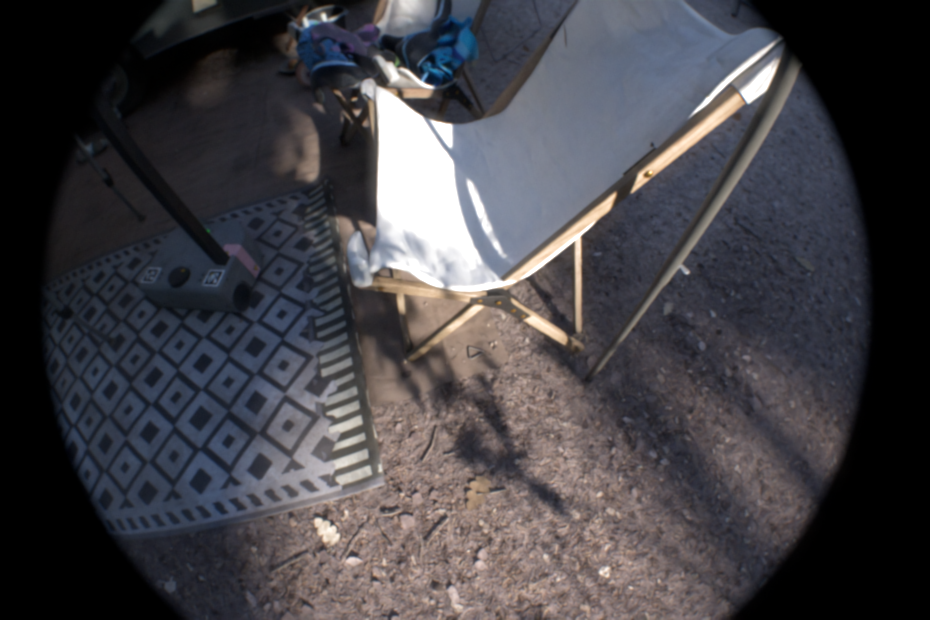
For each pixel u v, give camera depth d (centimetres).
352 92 150.7
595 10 71.1
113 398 104.7
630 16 66.5
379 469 89.7
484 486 89.0
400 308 103.9
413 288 70.6
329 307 117.4
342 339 109.6
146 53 176.2
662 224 128.8
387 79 97.7
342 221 138.2
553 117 84.6
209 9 174.0
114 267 134.2
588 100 75.5
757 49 37.7
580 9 73.4
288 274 126.1
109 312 122.8
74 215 157.5
